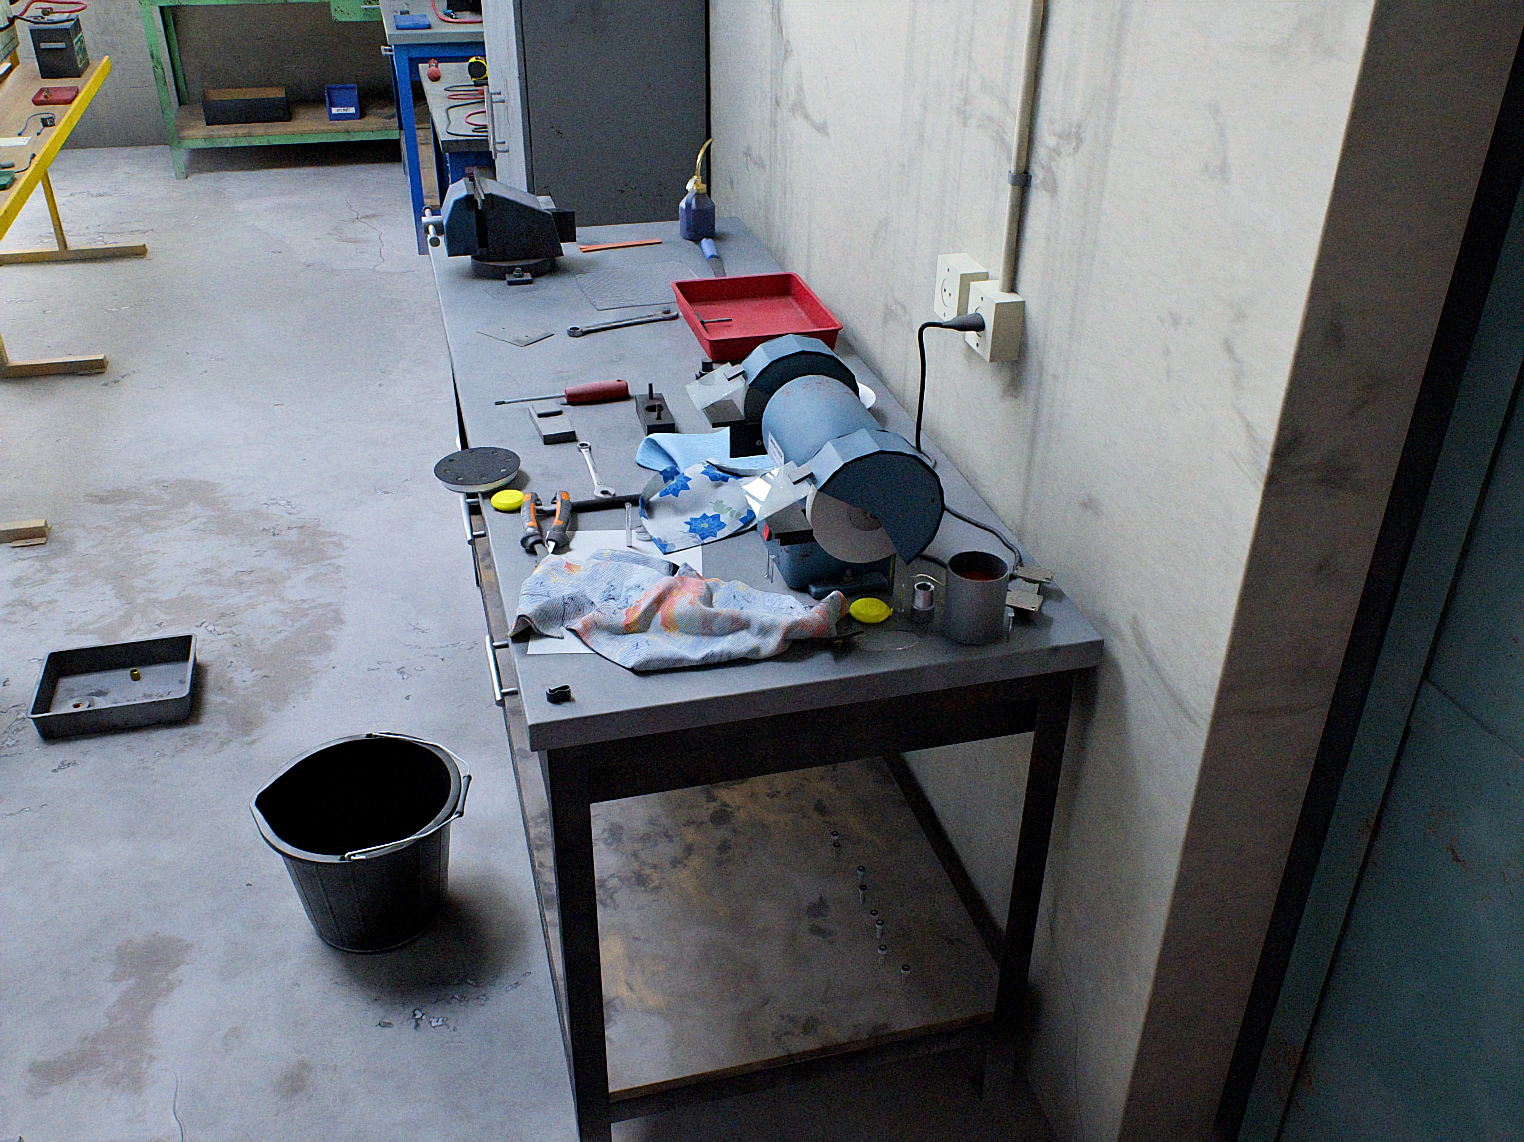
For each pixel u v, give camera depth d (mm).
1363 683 1476
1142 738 1652
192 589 3365
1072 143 1637
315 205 6154
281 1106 2096
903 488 1596
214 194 6280
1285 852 1647
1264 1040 1764
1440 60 1164
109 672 3055
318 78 7054
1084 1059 1932
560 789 1592
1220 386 1402
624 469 2045
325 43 6981
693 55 3291
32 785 2731
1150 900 1684
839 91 2427
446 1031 2220
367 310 5029
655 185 3425
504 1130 2064
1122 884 1751
